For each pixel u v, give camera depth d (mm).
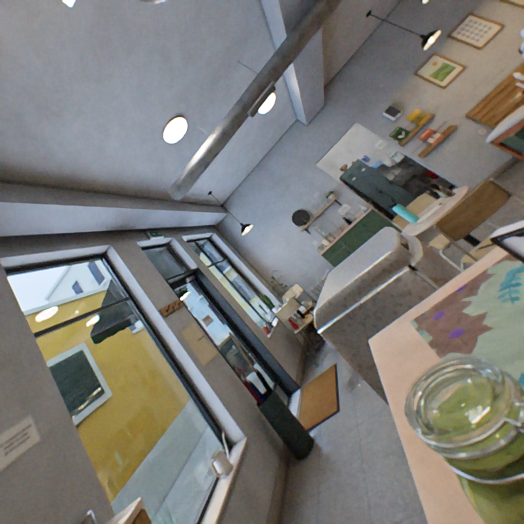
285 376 3408
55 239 2630
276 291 5539
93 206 2637
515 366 322
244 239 5942
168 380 5353
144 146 2904
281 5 2392
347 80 5106
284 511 1900
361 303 1273
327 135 5225
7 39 1481
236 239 6035
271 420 2348
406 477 1435
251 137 4644
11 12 1413
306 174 5376
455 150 4285
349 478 1706
